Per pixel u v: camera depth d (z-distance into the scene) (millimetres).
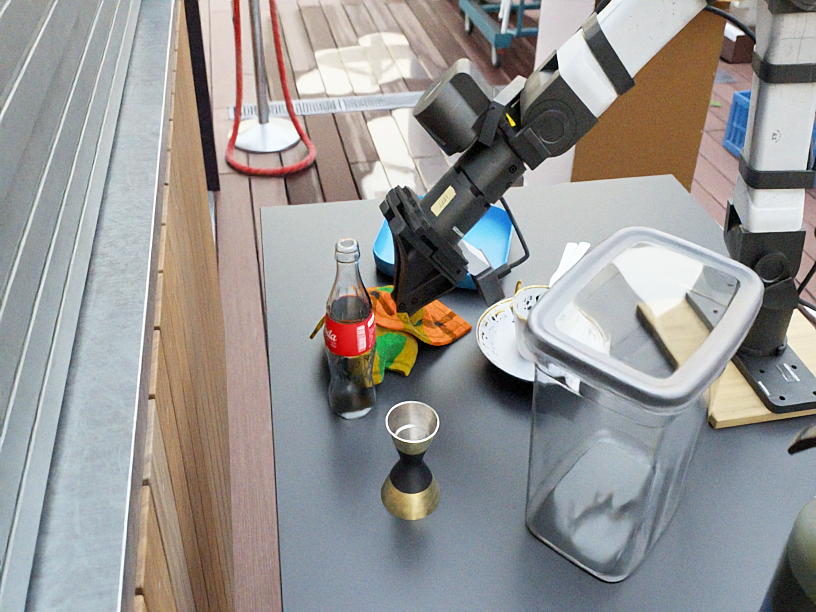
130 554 567
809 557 469
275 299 963
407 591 650
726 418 798
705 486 744
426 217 793
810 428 476
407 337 861
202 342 1369
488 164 781
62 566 538
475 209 796
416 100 3723
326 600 642
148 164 1002
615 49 713
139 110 1132
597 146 2338
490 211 1105
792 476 755
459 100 757
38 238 622
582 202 1165
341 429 793
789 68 701
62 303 686
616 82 722
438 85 773
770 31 691
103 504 580
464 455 768
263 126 3334
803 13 671
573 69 719
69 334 694
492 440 785
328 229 1094
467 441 783
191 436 1032
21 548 506
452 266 823
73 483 595
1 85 528
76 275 744
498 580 660
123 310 764
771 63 705
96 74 969
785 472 759
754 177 759
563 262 1031
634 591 654
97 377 688
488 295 871
